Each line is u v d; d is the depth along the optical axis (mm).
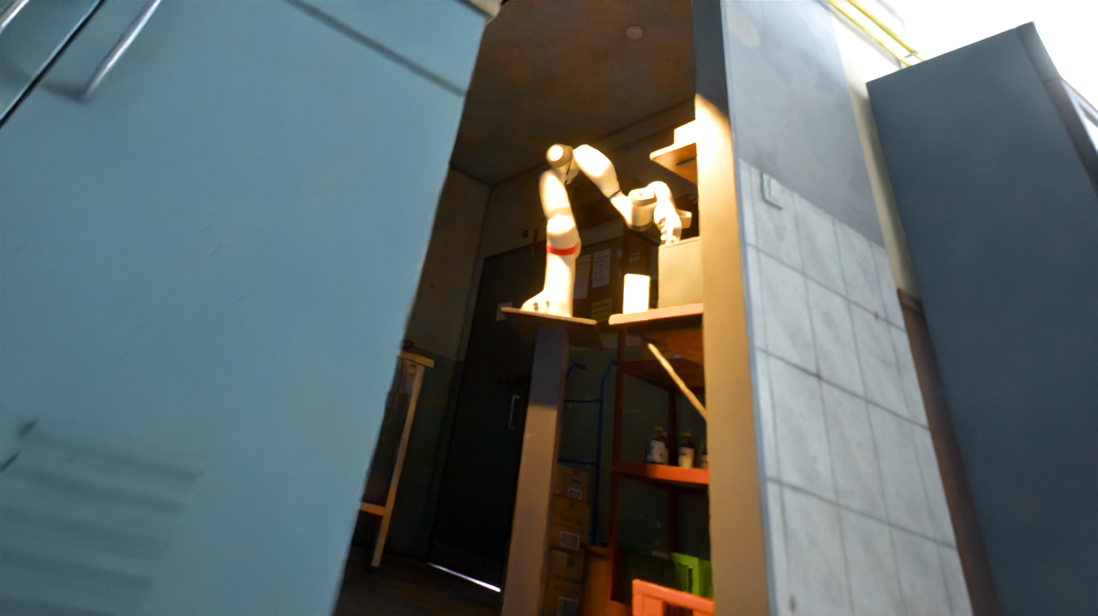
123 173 578
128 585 456
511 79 4575
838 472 1466
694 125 2198
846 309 1797
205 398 535
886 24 2911
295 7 769
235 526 507
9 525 437
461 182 5891
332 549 537
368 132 746
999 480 1628
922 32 3407
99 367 504
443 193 5720
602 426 3291
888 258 2077
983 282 1874
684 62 4020
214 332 561
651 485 3088
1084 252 1718
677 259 1910
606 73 4282
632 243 4043
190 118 635
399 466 3058
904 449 1650
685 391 1659
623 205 2461
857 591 1331
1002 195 1948
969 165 2070
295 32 752
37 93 568
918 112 2305
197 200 603
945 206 2068
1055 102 1958
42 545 441
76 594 440
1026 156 1948
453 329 5164
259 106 683
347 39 791
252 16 729
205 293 571
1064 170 1849
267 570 505
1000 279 1844
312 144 698
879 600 1355
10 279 498
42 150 550
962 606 1497
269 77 706
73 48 603
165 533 479
